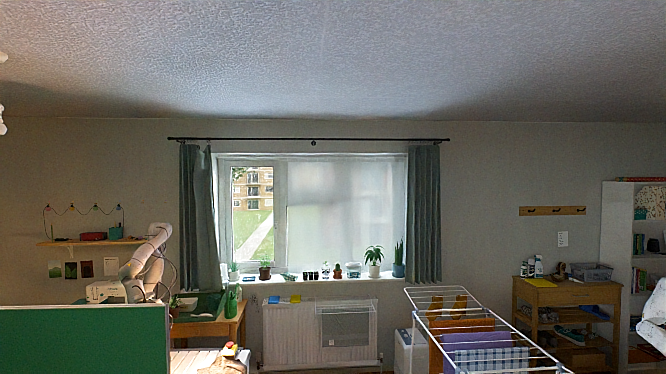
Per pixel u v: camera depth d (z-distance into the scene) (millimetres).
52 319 786
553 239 2921
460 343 1756
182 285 2556
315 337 2642
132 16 926
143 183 2598
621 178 2792
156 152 2595
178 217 2634
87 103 2046
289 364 2634
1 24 971
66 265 2578
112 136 2561
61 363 792
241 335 2656
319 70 1415
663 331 1523
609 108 2279
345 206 2853
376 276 2764
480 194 2842
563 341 2735
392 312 2826
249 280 2696
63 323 787
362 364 2686
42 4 859
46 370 791
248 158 2854
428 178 2645
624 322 2720
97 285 2272
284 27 999
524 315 2773
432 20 958
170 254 2643
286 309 2612
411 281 2654
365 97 1919
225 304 2332
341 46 1150
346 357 2672
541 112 2418
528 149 2859
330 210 2867
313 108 2233
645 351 2888
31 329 785
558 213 2893
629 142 2937
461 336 1766
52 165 2534
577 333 2732
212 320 2273
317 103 2076
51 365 791
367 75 1490
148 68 1379
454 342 1755
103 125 2552
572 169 2903
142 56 1239
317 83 1618
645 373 2750
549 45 1150
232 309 2323
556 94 1866
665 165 2978
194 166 2412
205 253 2521
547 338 2693
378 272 2768
